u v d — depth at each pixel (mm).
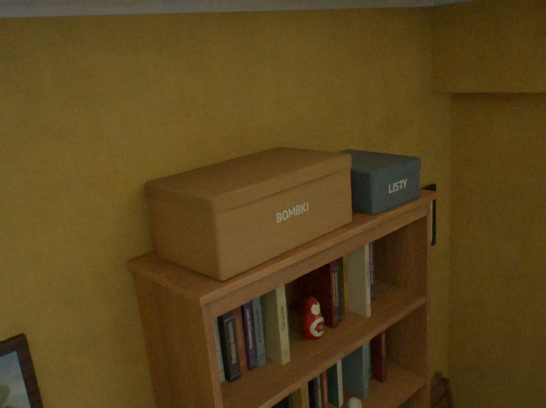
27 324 1027
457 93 1949
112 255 1127
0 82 927
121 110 1089
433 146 1939
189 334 1022
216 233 957
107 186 1094
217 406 1020
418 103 1827
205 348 985
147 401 1249
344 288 1435
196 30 1179
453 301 2195
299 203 1102
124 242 1141
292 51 1387
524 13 1578
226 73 1254
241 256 1007
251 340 1220
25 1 910
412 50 1753
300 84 1426
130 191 1132
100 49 1038
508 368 2077
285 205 1073
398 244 1544
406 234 1513
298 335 1370
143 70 1108
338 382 1479
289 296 1518
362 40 1572
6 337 1003
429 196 1403
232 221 977
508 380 2091
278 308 1204
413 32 1741
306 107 1456
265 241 1047
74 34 1000
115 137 1089
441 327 2209
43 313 1045
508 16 1615
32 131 976
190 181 1073
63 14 977
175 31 1144
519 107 1791
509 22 1617
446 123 1975
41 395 1069
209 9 1188
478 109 1903
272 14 1321
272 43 1336
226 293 968
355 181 1294
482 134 1916
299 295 1457
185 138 1205
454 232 2108
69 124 1020
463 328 2191
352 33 1537
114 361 1171
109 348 1158
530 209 1851
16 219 982
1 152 946
